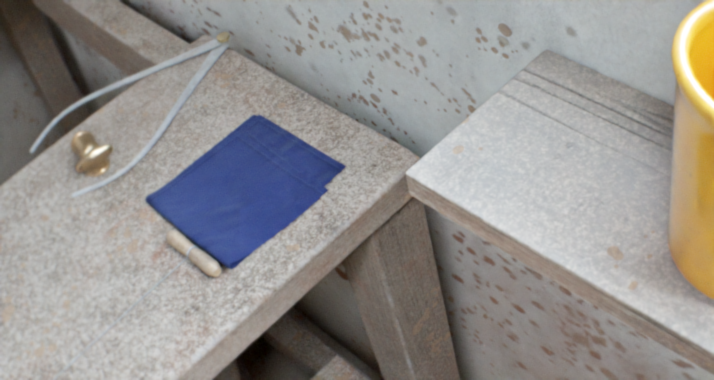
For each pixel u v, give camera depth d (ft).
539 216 1.557
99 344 2.063
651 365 2.492
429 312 2.960
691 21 1.214
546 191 1.598
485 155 1.681
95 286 2.204
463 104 2.308
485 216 1.570
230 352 2.116
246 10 2.888
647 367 2.517
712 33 1.268
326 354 4.451
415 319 2.901
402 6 2.211
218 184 2.416
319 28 2.601
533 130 1.717
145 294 2.141
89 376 1.993
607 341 2.588
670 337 1.373
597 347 2.659
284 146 2.512
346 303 4.214
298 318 4.984
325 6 2.490
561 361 2.909
